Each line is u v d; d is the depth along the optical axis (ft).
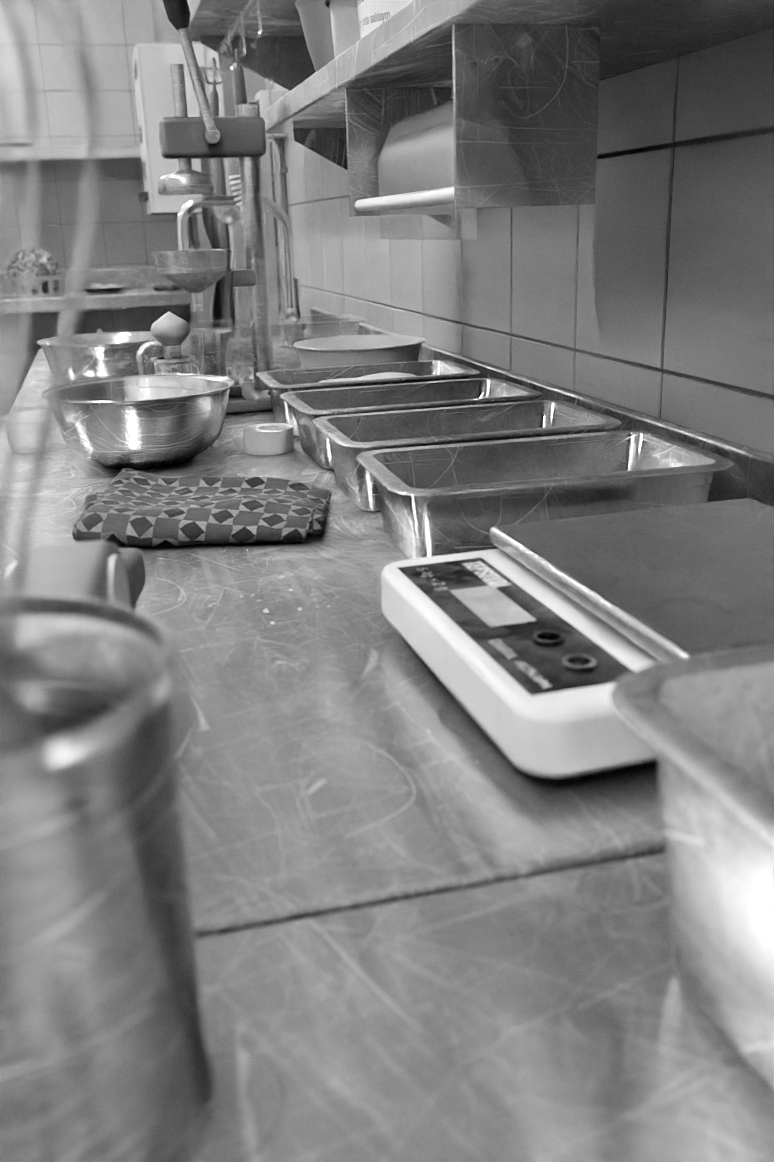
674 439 2.896
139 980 0.848
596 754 1.522
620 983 1.159
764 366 2.820
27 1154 0.808
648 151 3.282
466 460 2.916
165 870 0.871
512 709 1.536
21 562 0.685
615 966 1.186
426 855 1.407
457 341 5.256
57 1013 0.790
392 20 2.811
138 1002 0.850
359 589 2.448
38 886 0.756
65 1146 0.823
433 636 1.853
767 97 2.685
